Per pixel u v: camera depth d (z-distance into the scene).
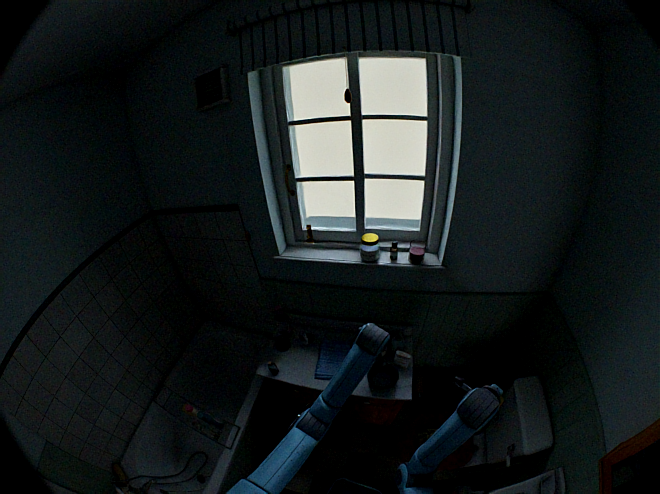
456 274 0.850
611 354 0.281
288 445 0.434
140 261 0.949
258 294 1.162
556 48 0.271
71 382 0.349
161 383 0.972
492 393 0.330
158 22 0.346
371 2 0.377
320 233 1.008
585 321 0.479
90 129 0.499
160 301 1.089
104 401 0.509
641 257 0.219
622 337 0.251
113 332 0.712
